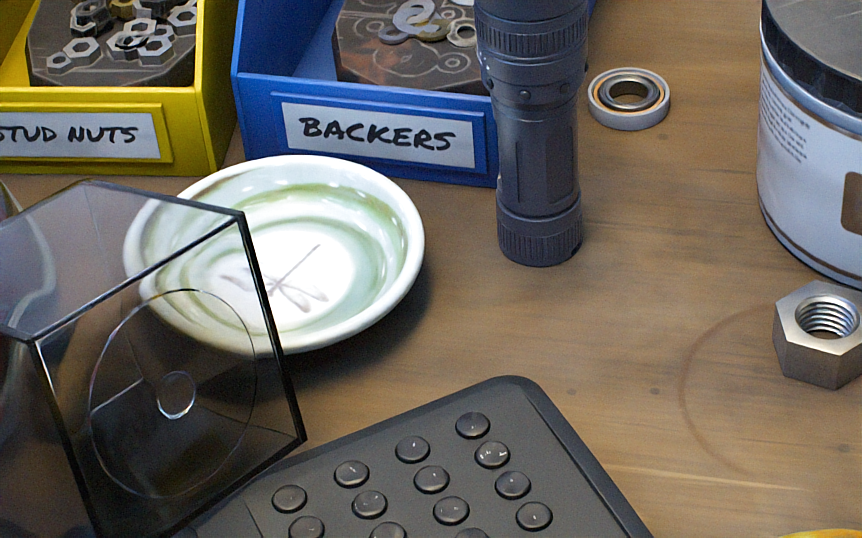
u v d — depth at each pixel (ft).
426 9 2.161
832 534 1.259
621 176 1.996
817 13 1.719
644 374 1.759
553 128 1.761
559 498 1.546
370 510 1.546
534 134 1.762
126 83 2.106
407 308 1.857
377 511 1.544
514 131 1.767
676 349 1.782
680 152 2.021
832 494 1.624
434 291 1.873
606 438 1.699
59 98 1.989
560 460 1.579
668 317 1.818
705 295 1.839
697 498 1.634
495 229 1.942
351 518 1.545
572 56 1.696
